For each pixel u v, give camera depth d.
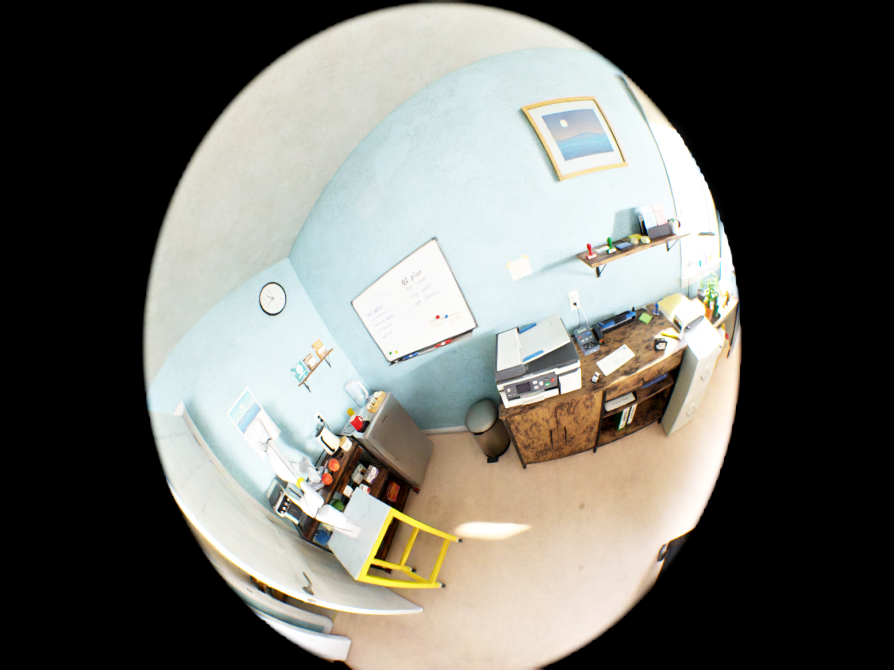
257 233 0.710
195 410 0.377
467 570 0.811
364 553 0.517
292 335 1.363
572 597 0.284
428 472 1.744
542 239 0.857
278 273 1.284
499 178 0.755
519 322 1.160
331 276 1.376
